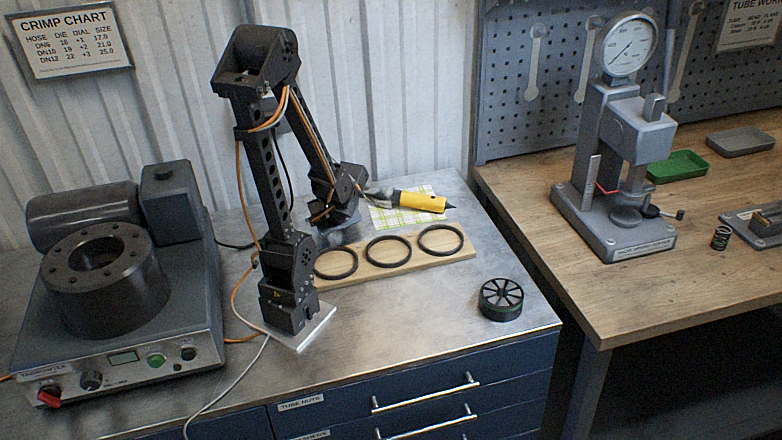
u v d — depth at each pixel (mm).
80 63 1231
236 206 1569
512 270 1296
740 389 1834
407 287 1268
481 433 1332
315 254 1156
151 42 1269
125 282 979
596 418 1777
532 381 1263
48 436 1011
